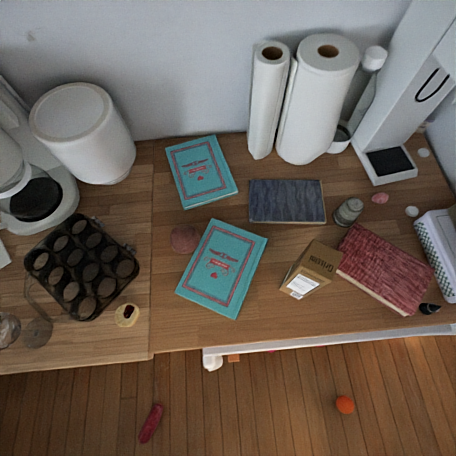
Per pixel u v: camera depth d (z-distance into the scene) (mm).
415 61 502
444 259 574
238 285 597
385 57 521
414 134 775
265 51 525
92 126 525
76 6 475
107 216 695
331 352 1375
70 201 669
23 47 530
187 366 1368
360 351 1373
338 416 1266
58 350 571
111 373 1365
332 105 557
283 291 602
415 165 712
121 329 584
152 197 718
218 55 579
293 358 1369
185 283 602
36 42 524
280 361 1365
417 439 1223
